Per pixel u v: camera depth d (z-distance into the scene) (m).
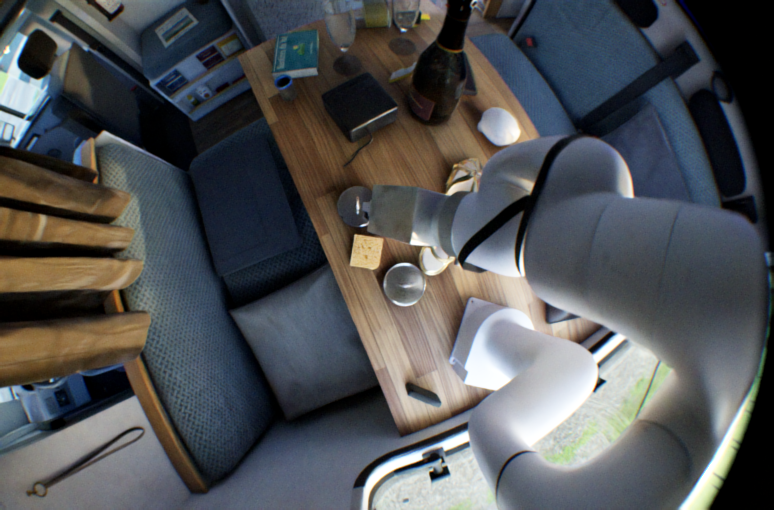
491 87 0.445
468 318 0.458
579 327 0.414
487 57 0.683
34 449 0.232
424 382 0.483
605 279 0.088
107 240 0.424
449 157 0.470
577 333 0.415
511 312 0.384
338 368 0.712
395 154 0.490
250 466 0.591
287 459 0.577
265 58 0.540
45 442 0.260
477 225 0.230
